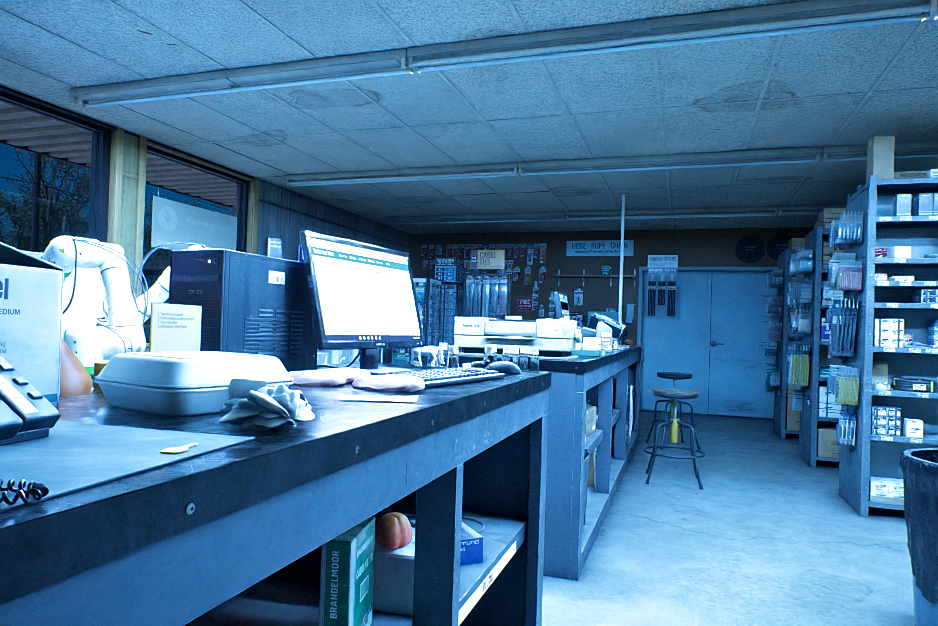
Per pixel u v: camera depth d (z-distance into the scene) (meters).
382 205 8.052
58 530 0.458
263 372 1.024
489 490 2.208
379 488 0.961
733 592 2.846
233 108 4.540
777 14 2.868
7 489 0.495
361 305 1.785
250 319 1.505
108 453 0.646
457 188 6.940
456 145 5.283
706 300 9.121
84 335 2.478
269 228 6.953
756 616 2.608
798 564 3.222
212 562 0.619
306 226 7.631
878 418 4.135
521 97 4.145
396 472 1.017
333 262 1.714
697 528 3.771
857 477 4.224
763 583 2.960
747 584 2.942
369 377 1.405
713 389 9.070
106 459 0.619
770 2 2.870
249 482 0.660
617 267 9.414
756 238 8.786
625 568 3.097
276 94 4.231
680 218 8.294
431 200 7.649
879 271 4.385
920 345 4.067
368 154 5.661
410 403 1.167
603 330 4.230
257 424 0.815
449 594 1.299
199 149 5.662
